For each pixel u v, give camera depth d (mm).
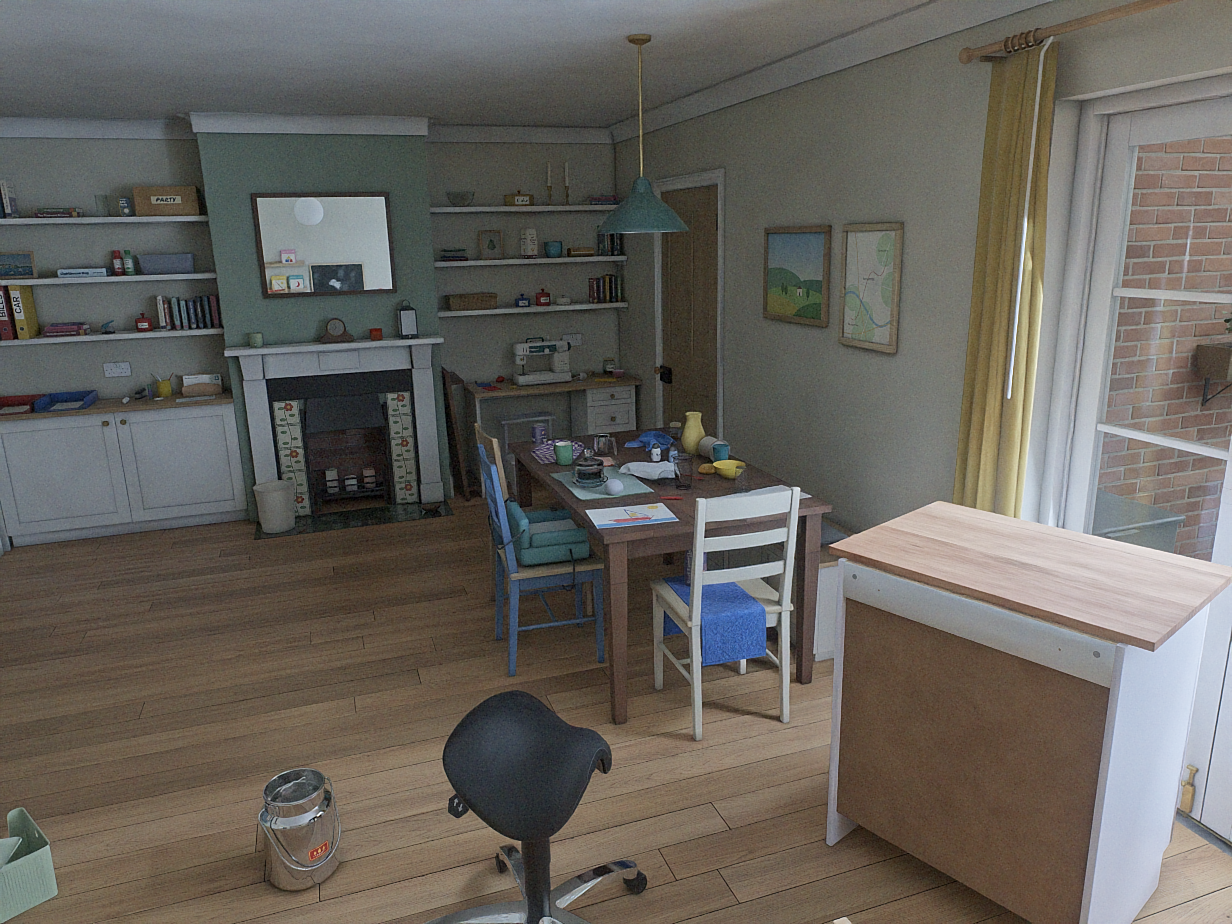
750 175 4346
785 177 4038
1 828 2667
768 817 2626
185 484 5385
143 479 5299
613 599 3006
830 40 3441
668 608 3168
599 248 6199
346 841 2569
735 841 2526
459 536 5192
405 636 3893
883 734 2301
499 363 6220
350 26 3038
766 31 3276
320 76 3931
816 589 3291
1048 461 2868
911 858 2441
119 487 5257
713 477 3583
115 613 4220
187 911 2314
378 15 2901
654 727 3122
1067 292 2725
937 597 2082
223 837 2600
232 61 3563
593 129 5993
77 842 2595
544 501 5837
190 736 3142
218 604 4294
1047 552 2239
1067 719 1909
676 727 3119
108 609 4269
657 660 3343
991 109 2694
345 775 2889
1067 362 2762
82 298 5269
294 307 5345
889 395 3472
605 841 2542
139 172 5218
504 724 1980
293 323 5364
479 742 1938
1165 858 2417
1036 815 2007
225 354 5102
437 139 5724
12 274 5007
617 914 2266
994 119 2692
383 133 5277
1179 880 2333
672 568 4607
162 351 5481
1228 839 2466
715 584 3235
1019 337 2619
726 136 4543
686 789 2769
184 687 3492
